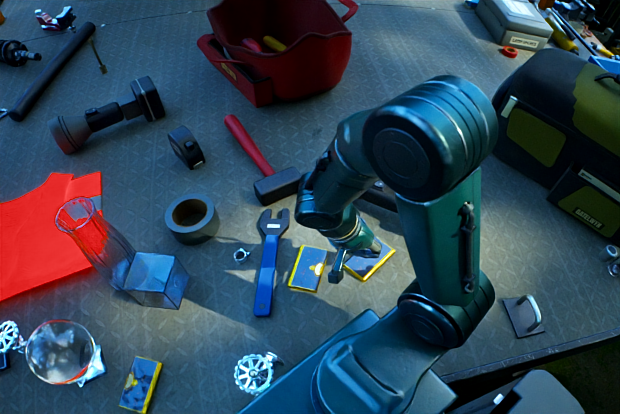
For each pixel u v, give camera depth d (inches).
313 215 17.75
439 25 45.48
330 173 14.38
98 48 31.54
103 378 21.91
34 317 21.69
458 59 42.77
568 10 57.16
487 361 28.92
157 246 25.88
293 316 26.67
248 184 29.48
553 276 33.22
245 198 28.97
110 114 26.33
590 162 31.27
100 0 34.71
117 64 31.22
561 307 32.27
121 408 21.65
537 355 29.54
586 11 71.98
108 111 26.05
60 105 27.92
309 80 31.04
